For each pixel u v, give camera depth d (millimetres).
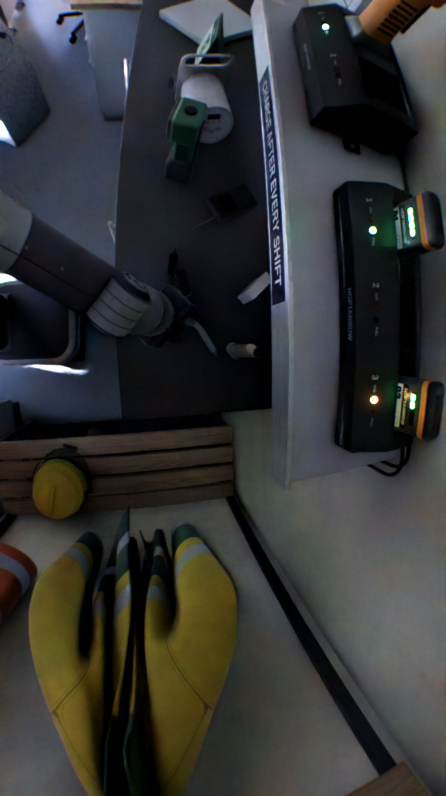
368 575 395
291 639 518
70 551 582
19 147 984
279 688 395
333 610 488
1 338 935
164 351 573
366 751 231
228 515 1086
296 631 527
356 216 216
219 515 1087
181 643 341
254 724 321
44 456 949
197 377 601
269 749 270
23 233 181
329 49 160
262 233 580
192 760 191
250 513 1066
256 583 715
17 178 1030
